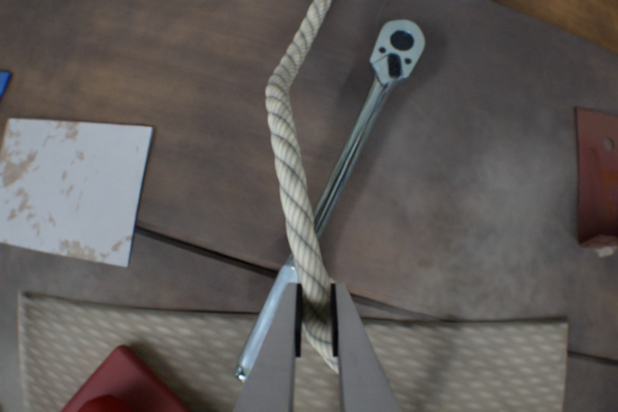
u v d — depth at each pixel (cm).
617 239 25.5
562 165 29.8
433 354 27.1
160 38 31.9
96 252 28.6
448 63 31.3
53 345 27.2
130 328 27.5
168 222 29.1
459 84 31.0
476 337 27.3
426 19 32.0
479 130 30.3
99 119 30.6
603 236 25.6
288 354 16.4
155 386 25.3
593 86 31.1
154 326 27.5
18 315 27.7
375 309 28.0
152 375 25.7
